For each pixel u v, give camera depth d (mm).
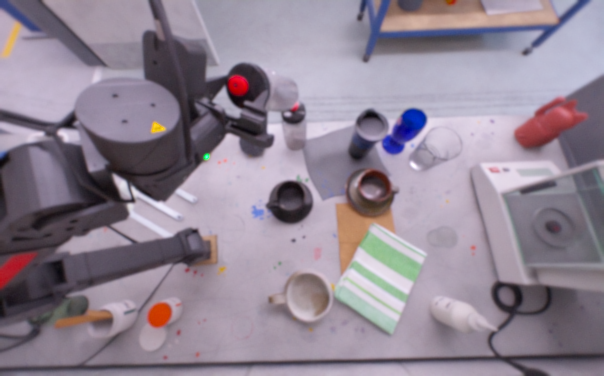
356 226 672
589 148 700
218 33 2087
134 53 1841
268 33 2073
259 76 319
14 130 1848
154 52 193
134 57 1877
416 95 1850
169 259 473
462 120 768
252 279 642
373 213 664
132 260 416
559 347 579
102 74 1987
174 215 693
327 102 1851
